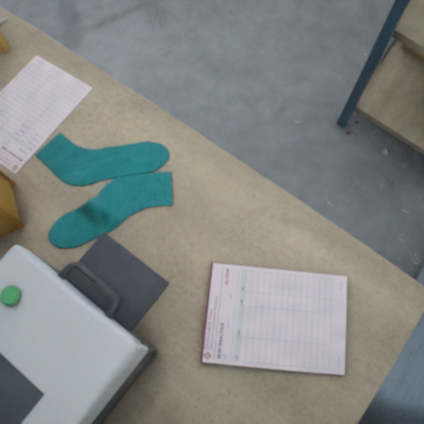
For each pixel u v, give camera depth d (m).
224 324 0.624
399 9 1.159
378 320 0.635
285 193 0.702
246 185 0.705
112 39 1.925
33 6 2.000
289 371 0.610
